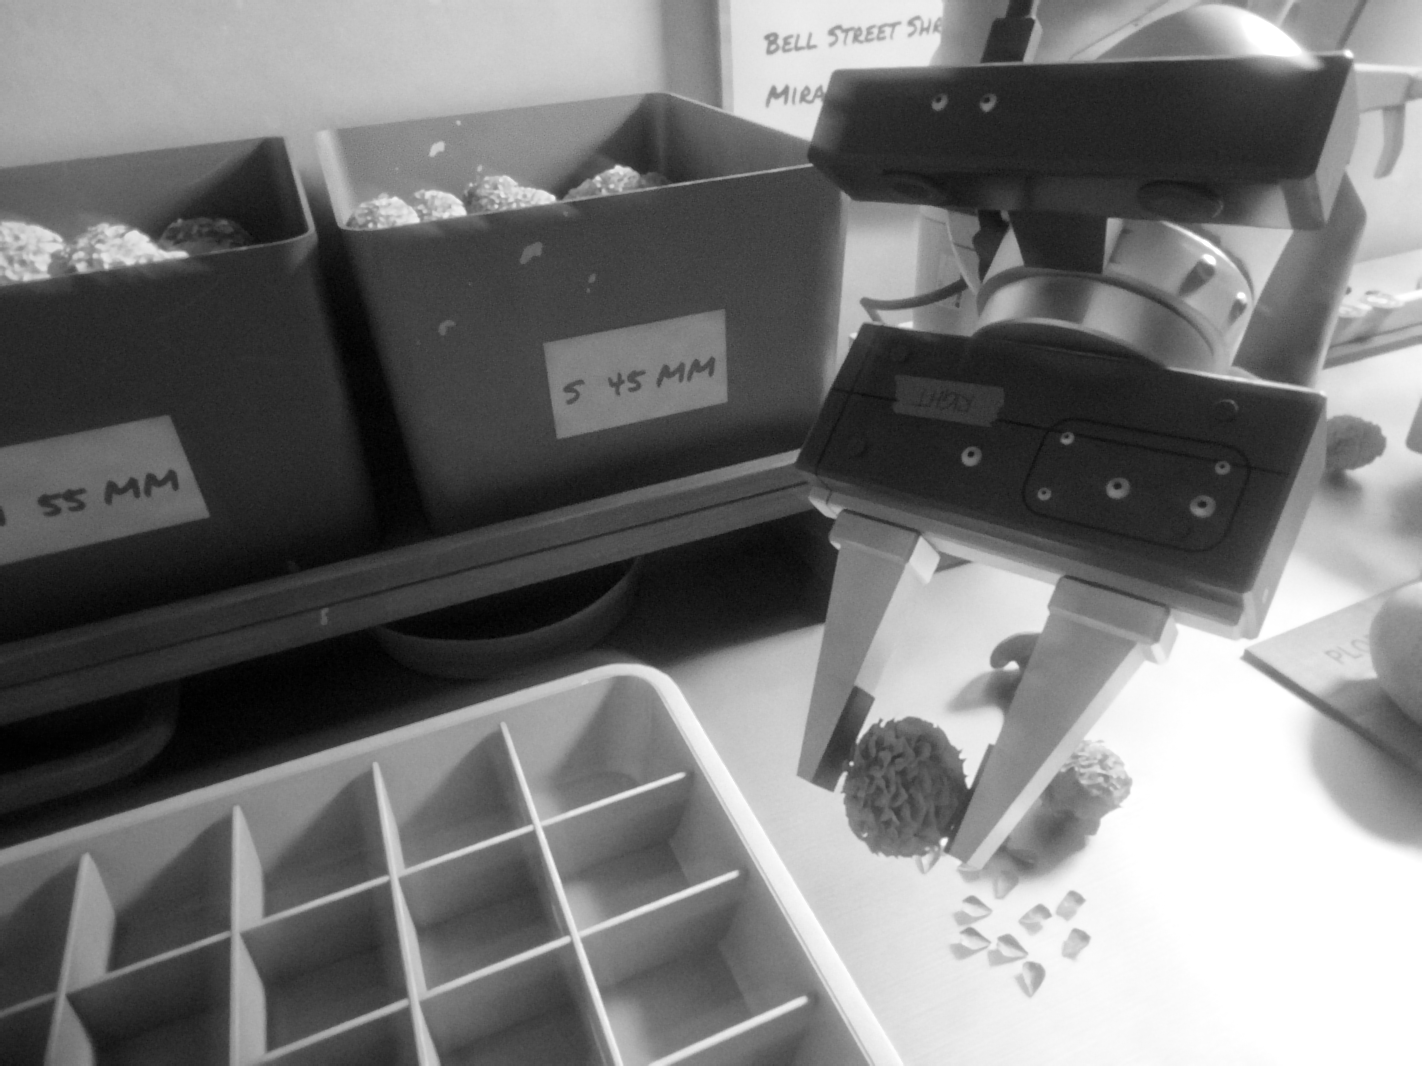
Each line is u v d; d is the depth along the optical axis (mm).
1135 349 260
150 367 377
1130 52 285
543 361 439
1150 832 426
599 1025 326
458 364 424
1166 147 204
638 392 465
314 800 429
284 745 504
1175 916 390
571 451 469
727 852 390
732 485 484
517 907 408
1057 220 251
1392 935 378
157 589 425
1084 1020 356
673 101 652
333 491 434
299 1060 325
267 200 611
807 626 564
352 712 523
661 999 370
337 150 612
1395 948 373
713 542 647
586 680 466
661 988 374
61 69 554
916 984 372
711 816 403
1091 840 424
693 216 429
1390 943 375
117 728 519
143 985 356
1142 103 209
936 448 285
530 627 572
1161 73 207
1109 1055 345
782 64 696
